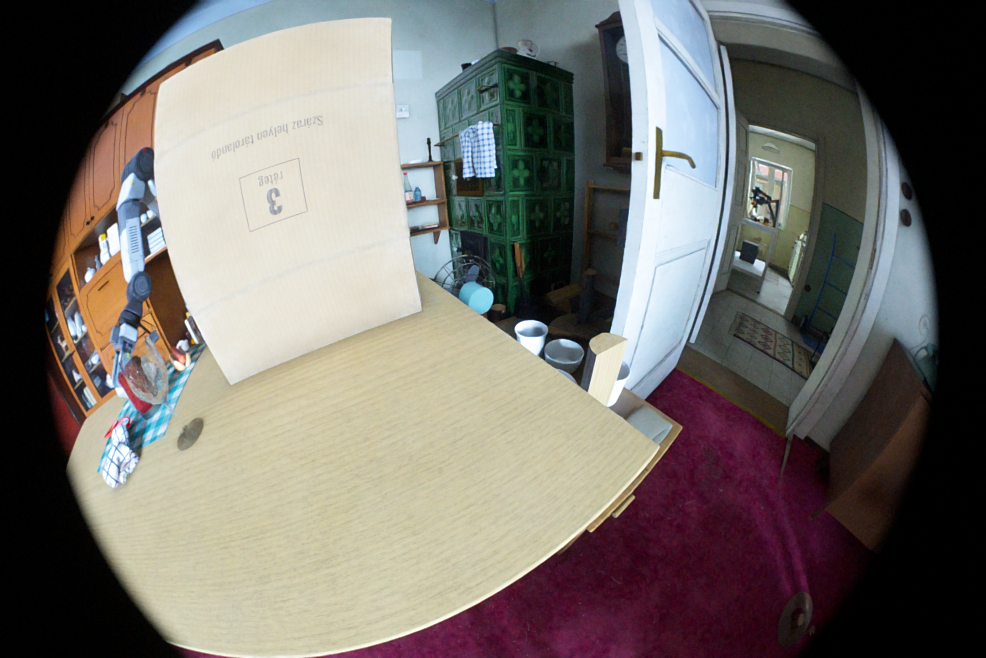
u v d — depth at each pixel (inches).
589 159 52.87
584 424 8.91
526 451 8.19
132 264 7.00
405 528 5.99
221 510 4.92
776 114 34.46
